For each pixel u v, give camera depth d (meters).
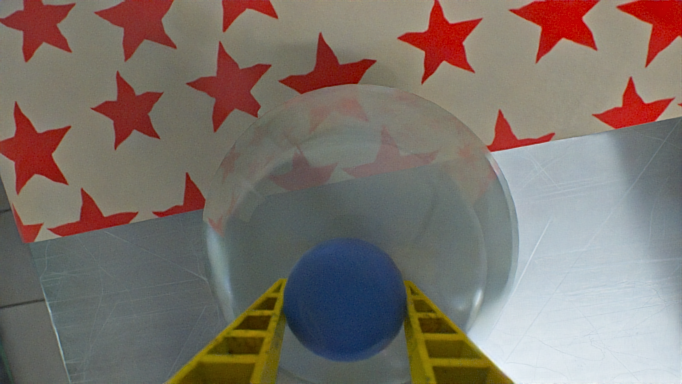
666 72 0.233
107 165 0.265
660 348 0.256
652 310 0.253
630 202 0.245
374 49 0.244
